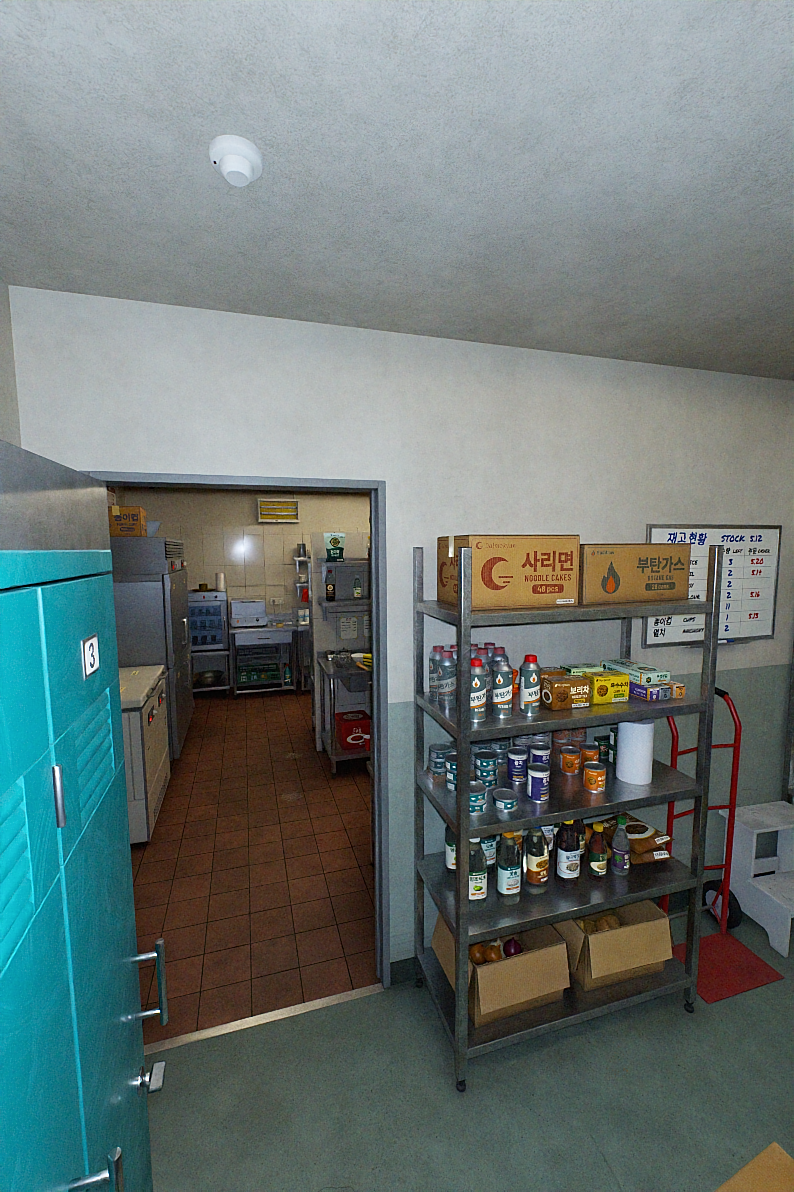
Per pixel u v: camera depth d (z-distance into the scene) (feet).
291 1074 5.678
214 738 15.819
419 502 6.283
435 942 6.436
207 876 9.133
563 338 6.198
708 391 7.402
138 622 12.433
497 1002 5.615
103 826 2.007
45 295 4.957
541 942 6.433
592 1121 5.192
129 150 3.238
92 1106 1.751
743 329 5.978
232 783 12.763
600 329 5.949
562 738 6.756
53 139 3.147
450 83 2.787
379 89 2.821
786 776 8.460
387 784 6.506
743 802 8.449
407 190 3.617
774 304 5.365
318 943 7.562
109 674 2.180
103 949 1.945
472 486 6.468
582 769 6.559
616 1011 6.420
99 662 2.039
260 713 18.202
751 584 7.974
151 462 5.373
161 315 5.264
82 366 5.106
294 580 22.063
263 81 2.767
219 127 3.067
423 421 6.195
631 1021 6.283
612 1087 5.517
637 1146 4.972
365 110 2.955
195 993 6.724
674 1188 4.645
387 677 6.363
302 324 5.677
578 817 5.572
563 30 2.506
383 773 6.474
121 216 3.877
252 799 11.938
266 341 5.585
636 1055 5.862
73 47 2.573
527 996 5.725
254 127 3.068
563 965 5.900
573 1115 5.248
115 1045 2.055
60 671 1.610
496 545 5.267
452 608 5.474
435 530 6.381
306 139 3.161
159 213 3.845
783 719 8.530
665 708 5.779
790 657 8.433
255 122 3.032
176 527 20.516
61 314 5.011
